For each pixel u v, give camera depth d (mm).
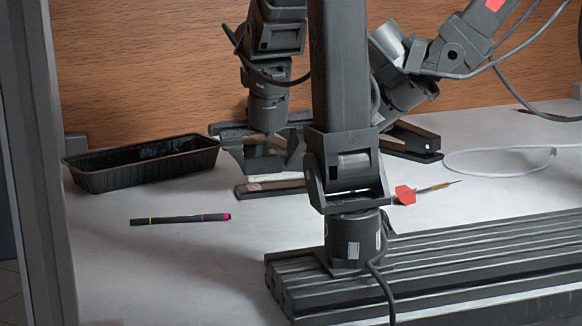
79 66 1484
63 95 1490
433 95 1051
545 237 935
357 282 838
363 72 832
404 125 1403
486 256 892
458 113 1698
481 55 997
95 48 1483
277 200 1212
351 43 821
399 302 847
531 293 887
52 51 1425
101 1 1463
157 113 1549
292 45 1040
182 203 1214
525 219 992
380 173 862
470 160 1372
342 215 849
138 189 1287
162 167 1311
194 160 1345
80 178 1267
